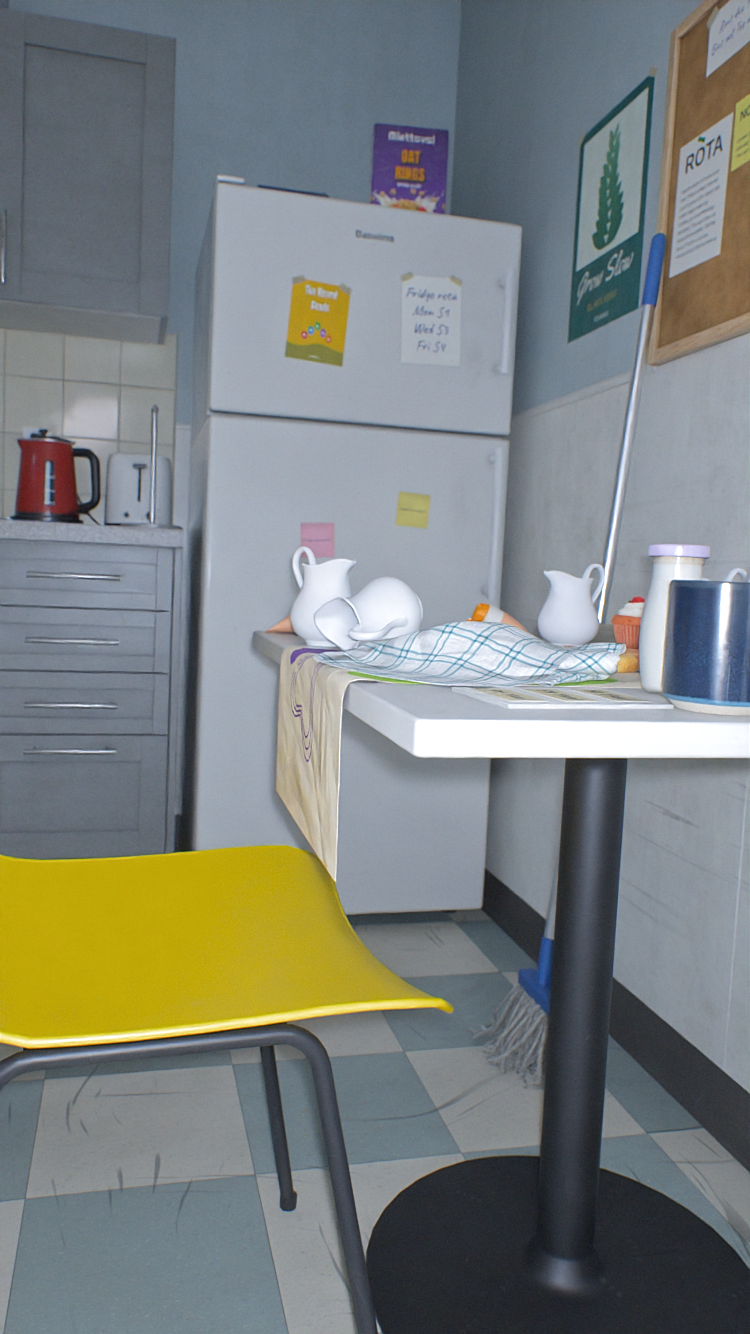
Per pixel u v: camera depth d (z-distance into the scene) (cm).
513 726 63.2
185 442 277.0
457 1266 116.3
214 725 214.8
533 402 225.5
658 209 169.4
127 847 226.4
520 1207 127.6
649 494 174.3
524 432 230.2
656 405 172.7
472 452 223.1
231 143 272.0
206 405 216.5
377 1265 116.8
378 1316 109.1
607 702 72.8
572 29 210.1
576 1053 111.3
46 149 231.1
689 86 162.3
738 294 147.7
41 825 221.9
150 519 227.9
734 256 148.9
